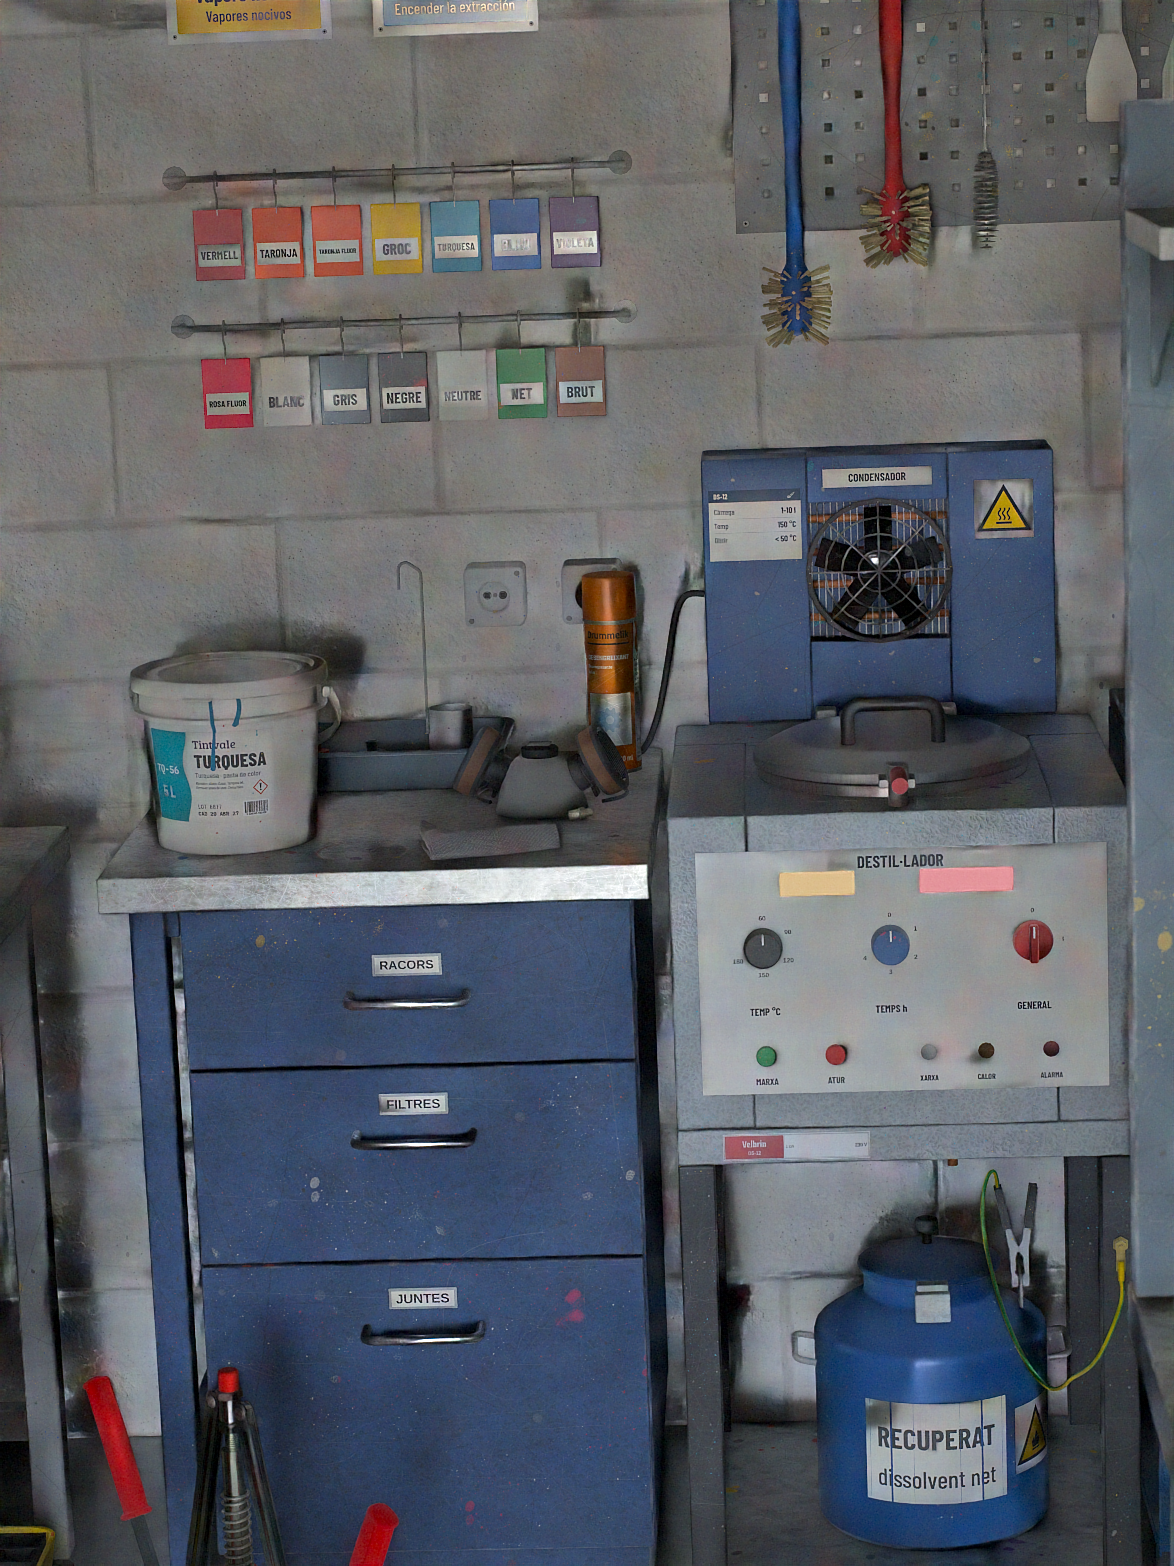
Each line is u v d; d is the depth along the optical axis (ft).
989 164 15.008
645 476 15.524
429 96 15.260
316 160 15.328
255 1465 12.541
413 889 13.606
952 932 13.553
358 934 13.766
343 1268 14.017
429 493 15.574
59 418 15.577
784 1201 16.103
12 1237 16.286
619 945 13.733
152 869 13.768
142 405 15.553
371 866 13.679
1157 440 8.465
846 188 15.190
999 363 15.374
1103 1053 13.617
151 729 13.979
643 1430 14.092
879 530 15.122
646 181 15.299
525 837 13.759
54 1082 16.134
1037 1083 13.649
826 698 15.222
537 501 15.562
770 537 15.102
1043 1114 13.672
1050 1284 16.126
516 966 13.765
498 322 15.426
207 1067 13.888
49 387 15.554
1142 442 8.467
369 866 13.680
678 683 15.686
